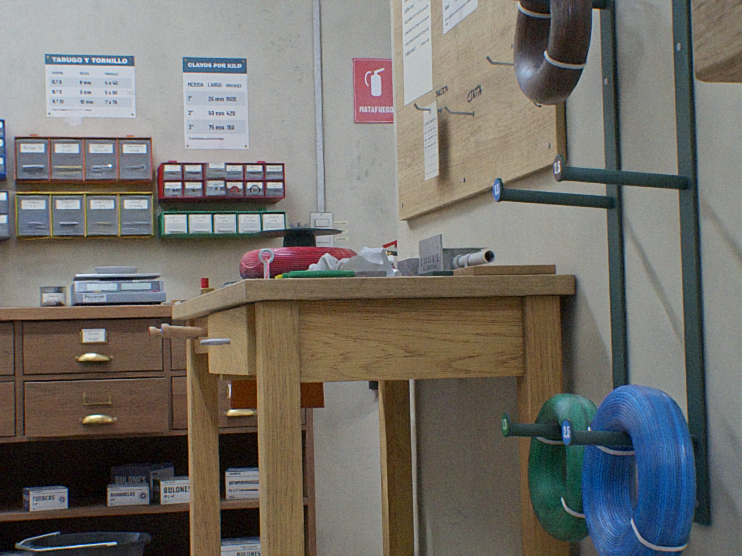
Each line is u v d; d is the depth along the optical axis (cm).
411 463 304.8
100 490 464.3
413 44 299.6
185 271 475.7
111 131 472.6
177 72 478.7
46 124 467.9
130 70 475.0
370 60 493.9
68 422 408.5
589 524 184.9
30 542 393.8
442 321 218.5
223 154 480.7
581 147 217.7
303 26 489.4
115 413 411.6
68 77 470.2
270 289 209.1
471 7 262.0
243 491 441.1
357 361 215.1
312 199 486.9
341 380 214.4
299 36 488.9
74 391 409.3
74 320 423.2
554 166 180.2
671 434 170.1
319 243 485.8
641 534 170.2
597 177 179.5
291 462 210.5
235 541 440.8
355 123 491.8
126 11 475.9
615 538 177.5
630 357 201.7
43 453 460.8
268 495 209.4
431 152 280.4
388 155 493.9
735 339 172.5
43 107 468.0
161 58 477.7
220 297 232.9
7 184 464.0
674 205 187.7
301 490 210.6
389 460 303.7
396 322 216.8
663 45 190.2
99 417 408.8
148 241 473.4
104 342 424.3
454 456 282.6
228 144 481.1
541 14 208.9
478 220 265.9
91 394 410.3
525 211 241.7
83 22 472.4
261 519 212.9
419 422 306.4
